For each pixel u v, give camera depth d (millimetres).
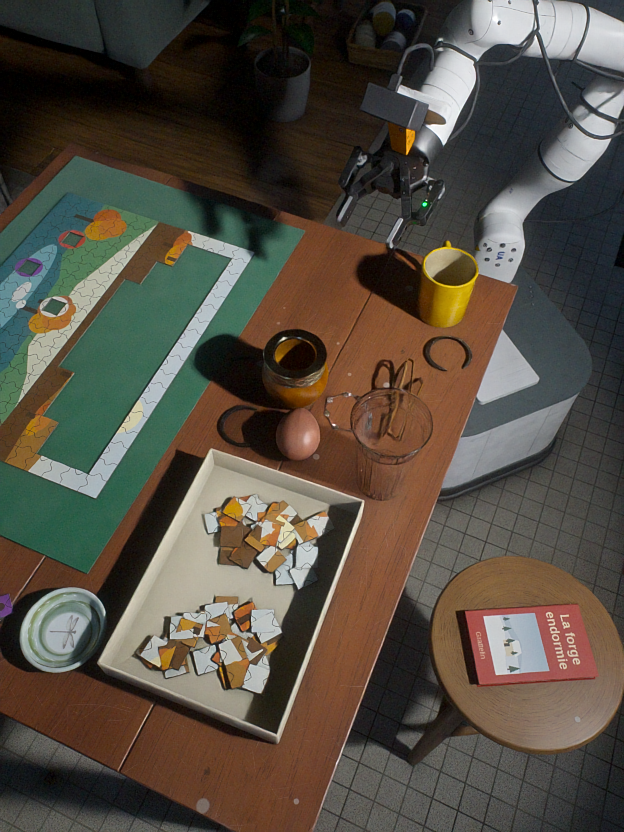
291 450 961
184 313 1139
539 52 1030
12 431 1012
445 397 1066
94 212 1253
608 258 2238
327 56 2791
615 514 1769
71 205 1261
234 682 830
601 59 1057
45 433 1012
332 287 1179
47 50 2766
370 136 2537
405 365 1047
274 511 947
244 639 859
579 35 1021
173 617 870
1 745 1466
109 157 1340
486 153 2499
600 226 2314
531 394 1589
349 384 1075
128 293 1158
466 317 1150
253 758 800
